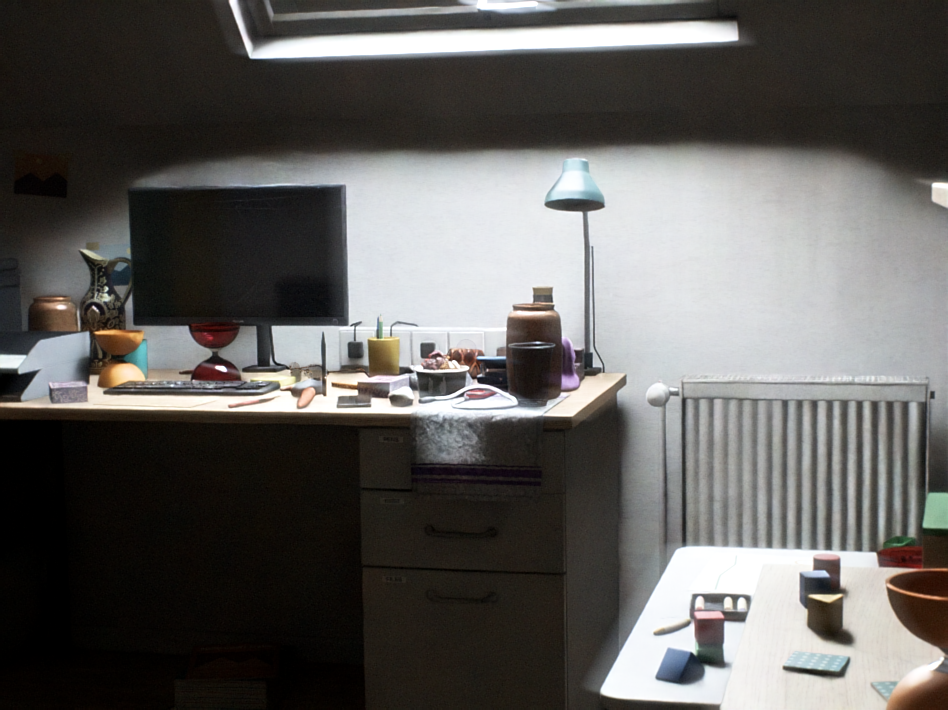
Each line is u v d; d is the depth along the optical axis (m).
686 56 3.727
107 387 3.800
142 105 4.120
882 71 3.673
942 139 3.725
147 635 4.306
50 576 4.254
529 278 3.981
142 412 3.446
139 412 3.448
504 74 3.854
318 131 4.067
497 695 3.340
